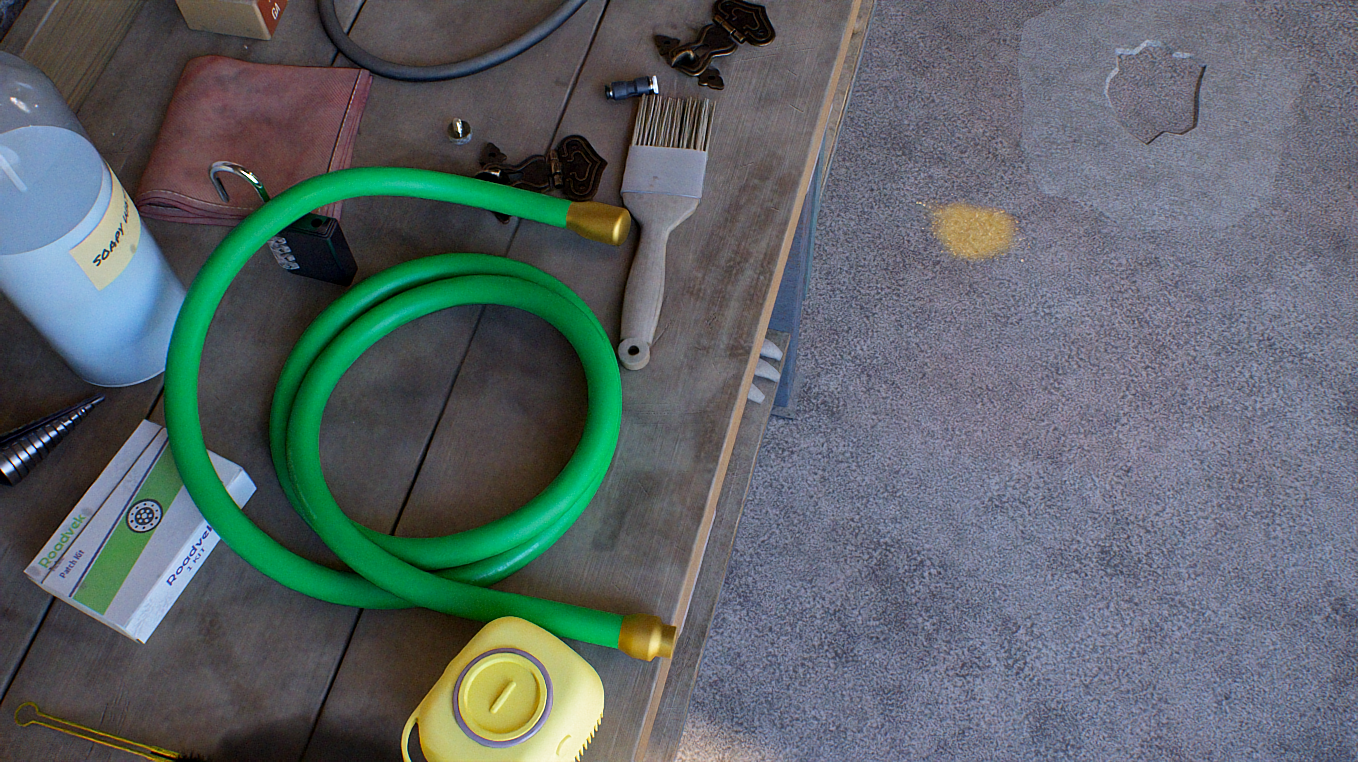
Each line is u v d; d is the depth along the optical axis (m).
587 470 0.726
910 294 1.844
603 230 0.816
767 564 1.664
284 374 0.779
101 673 0.715
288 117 0.885
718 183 0.857
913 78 2.026
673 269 0.827
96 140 0.887
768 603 1.640
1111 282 1.845
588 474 0.726
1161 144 1.948
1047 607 1.628
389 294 0.810
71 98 0.888
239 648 0.720
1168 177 1.920
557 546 0.742
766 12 0.925
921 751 1.550
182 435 0.721
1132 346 1.796
